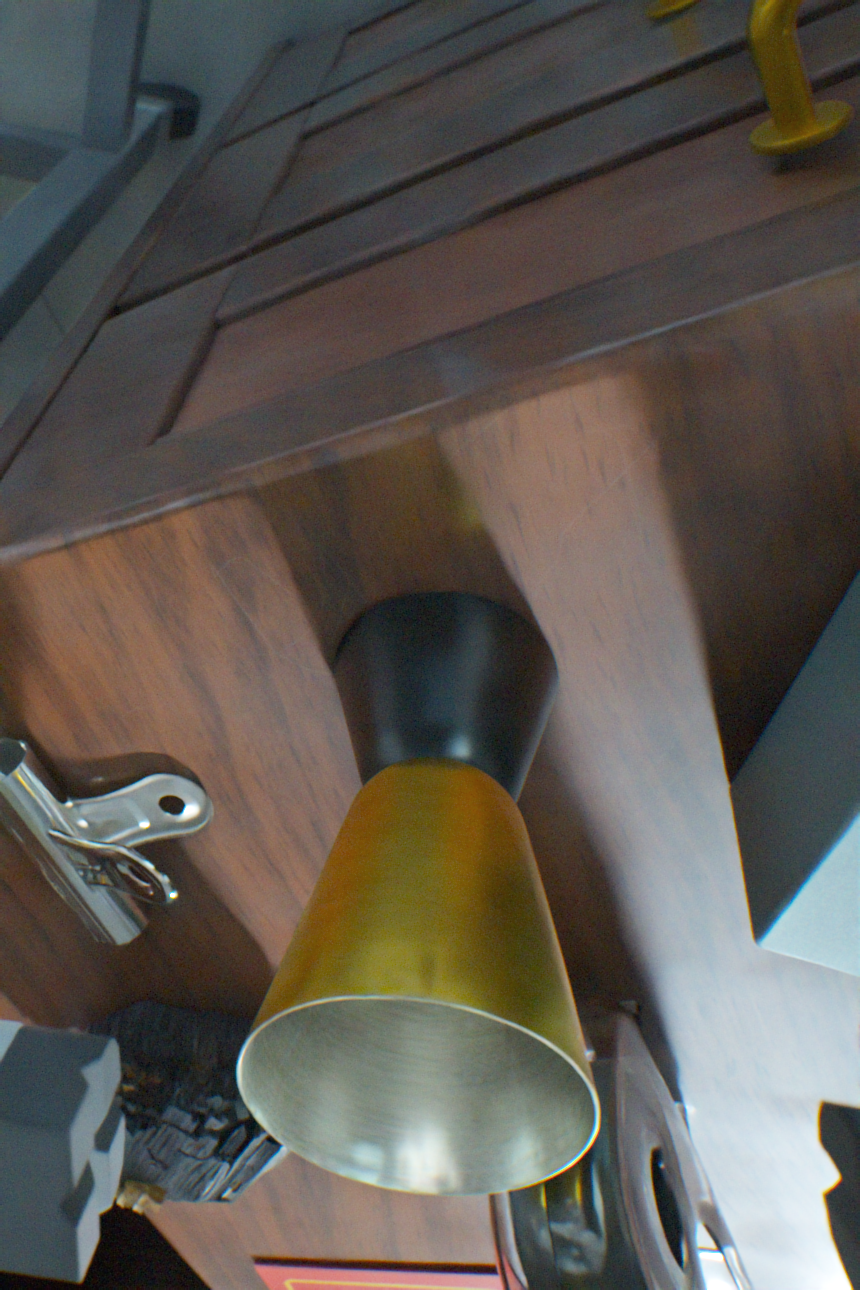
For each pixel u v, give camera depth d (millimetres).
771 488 161
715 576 172
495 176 317
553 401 167
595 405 165
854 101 240
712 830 197
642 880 208
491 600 188
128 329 386
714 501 165
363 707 186
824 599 166
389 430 179
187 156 913
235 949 259
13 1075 106
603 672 188
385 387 191
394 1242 308
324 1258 326
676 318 158
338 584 197
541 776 203
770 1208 246
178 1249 352
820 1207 240
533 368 169
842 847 149
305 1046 157
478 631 183
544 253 264
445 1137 149
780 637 173
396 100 484
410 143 396
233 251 401
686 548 171
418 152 380
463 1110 151
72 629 223
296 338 304
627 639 183
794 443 156
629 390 162
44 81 920
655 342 158
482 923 135
